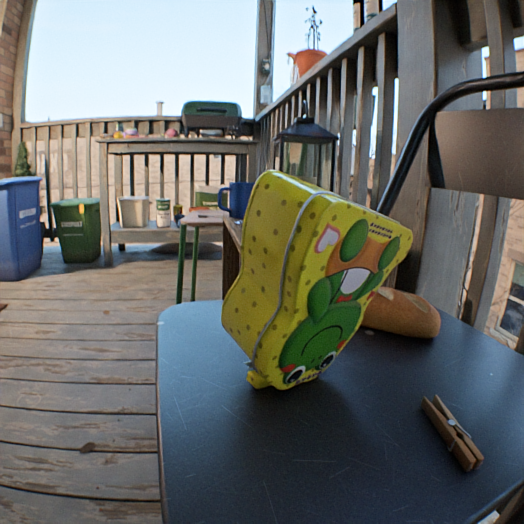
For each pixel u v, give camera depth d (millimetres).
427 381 259
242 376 269
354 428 208
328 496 154
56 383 867
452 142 421
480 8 424
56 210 1948
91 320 1303
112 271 1975
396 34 710
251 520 139
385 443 192
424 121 449
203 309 401
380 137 789
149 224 2300
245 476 168
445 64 511
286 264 188
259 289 223
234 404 233
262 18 2253
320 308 205
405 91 616
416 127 456
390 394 244
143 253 2438
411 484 156
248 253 223
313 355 236
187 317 377
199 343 320
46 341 1096
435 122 443
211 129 2116
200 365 282
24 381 846
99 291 1633
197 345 316
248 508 146
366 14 790
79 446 650
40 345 1062
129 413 793
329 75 1083
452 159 425
